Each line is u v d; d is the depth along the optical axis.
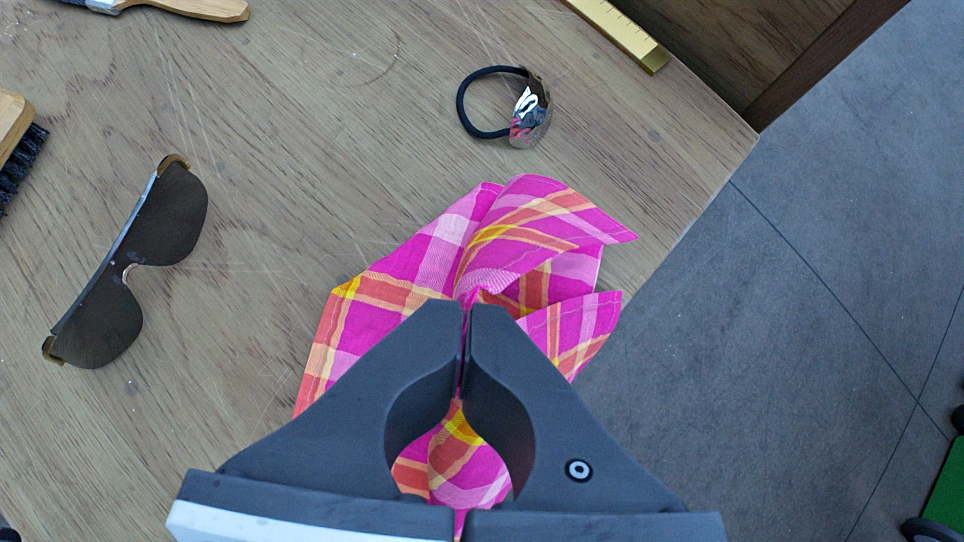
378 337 0.302
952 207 1.517
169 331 0.289
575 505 0.084
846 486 1.190
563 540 0.069
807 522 1.153
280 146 0.329
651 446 1.163
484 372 0.111
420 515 0.070
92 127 0.316
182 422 0.277
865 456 1.220
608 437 0.098
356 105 0.343
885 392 1.279
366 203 0.325
